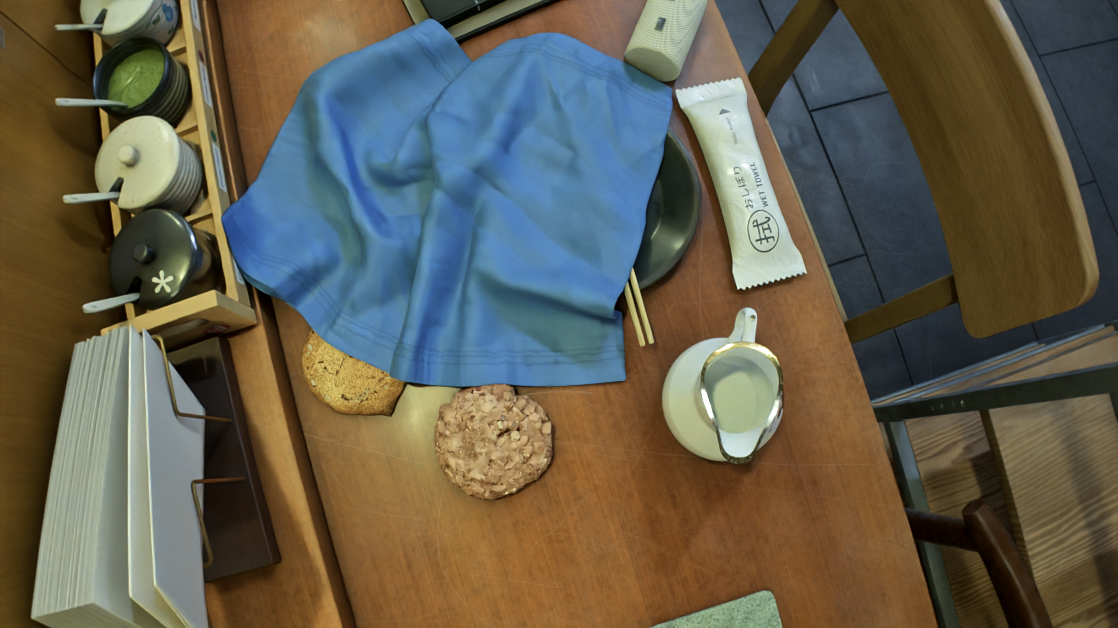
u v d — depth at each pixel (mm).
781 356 525
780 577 499
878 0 593
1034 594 541
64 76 462
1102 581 745
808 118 1345
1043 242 489
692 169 525
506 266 510
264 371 497
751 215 521
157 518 320
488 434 494
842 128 1342
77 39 491
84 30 505
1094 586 744
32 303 372
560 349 525
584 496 510
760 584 498
